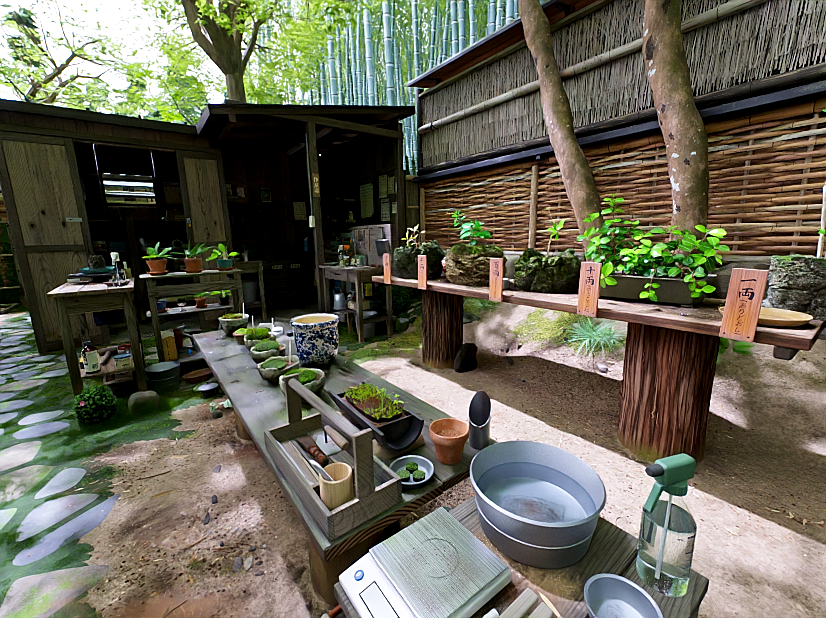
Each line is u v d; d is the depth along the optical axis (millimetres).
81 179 4555
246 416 1058
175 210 5190
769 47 2113
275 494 1451
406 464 794
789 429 1690
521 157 3321
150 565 1145
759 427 1746
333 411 721
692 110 2142
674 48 2166
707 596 1009
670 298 1564
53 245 3332
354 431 645
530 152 3241
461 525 648
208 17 5266
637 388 1609
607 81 2809
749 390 1881
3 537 1264
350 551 959
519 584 579
